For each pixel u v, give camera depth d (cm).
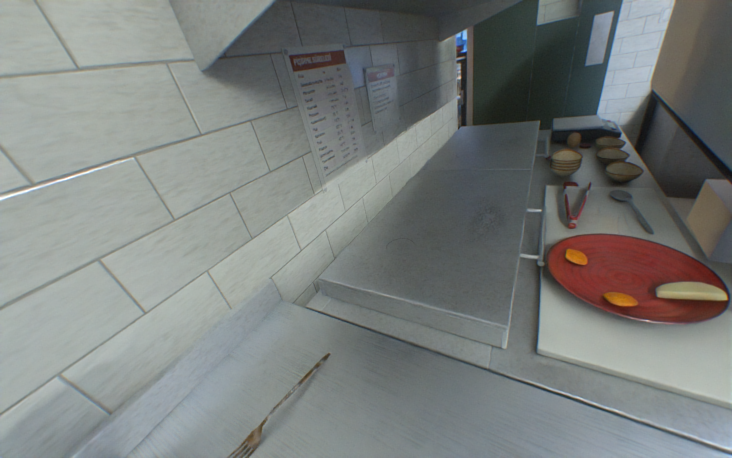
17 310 29.9
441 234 63.6
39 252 30.7
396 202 82.6
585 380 37.1
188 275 44.8
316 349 46.4
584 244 55.5
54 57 30.1
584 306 45.1
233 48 46.9
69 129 31.6
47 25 29.5
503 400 34.7
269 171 56.2
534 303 49.2
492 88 236.0
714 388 32.5
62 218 32.0
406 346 43.8
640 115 210.8
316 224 70.4
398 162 108.2
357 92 79.3
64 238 32.3
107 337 36.8
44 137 30.1
